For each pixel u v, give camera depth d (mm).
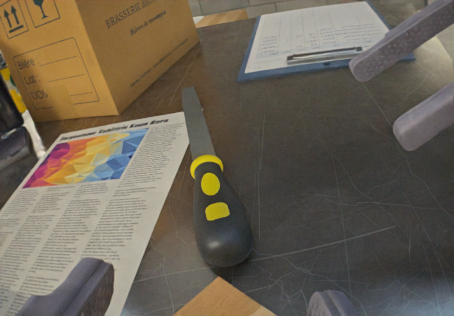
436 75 371
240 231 224
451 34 2450
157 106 474
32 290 255
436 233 210
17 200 374
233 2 3549
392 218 232
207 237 223
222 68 526
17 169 440
